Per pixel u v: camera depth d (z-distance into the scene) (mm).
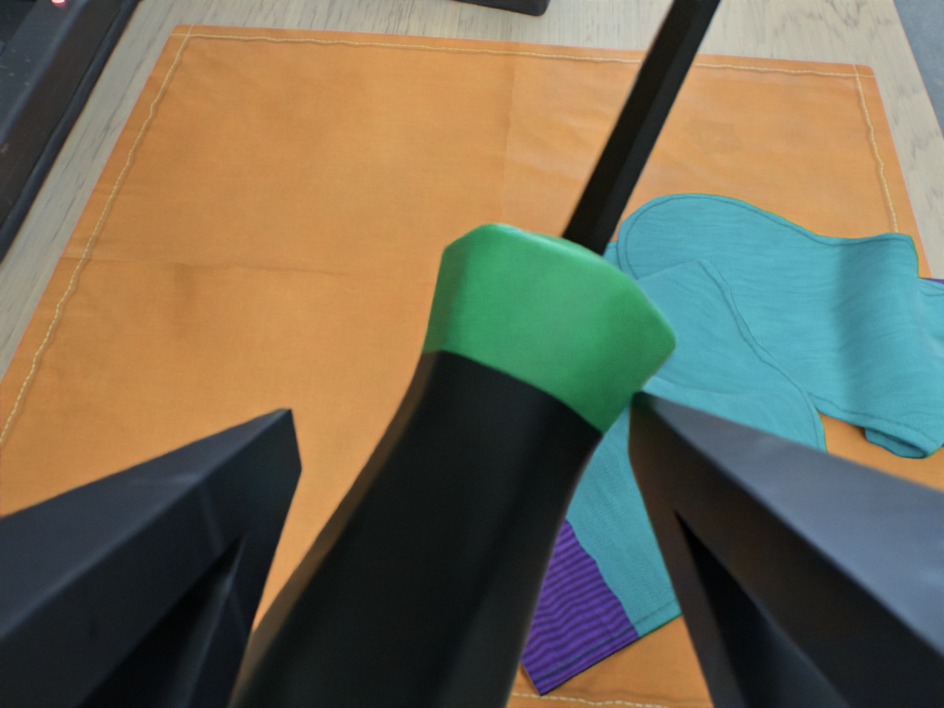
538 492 91
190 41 408
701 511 77
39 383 294
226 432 91
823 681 71
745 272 321
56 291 318
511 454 89
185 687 75
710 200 344
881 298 290
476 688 86
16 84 330
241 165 358
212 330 308
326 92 386
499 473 89
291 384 295
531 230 338
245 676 87
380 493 90
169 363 300
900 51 410
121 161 359
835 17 426
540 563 93
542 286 91
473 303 93
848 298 305
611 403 97
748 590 67
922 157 366
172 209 343
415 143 367
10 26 393
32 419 286
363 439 283
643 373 98
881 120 378
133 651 78
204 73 394
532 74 395
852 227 339
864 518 58
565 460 94
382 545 87
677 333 290
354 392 293
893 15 428
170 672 76
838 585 52
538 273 91
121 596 62
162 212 342
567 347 90
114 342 305
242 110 379
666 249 326
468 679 85
